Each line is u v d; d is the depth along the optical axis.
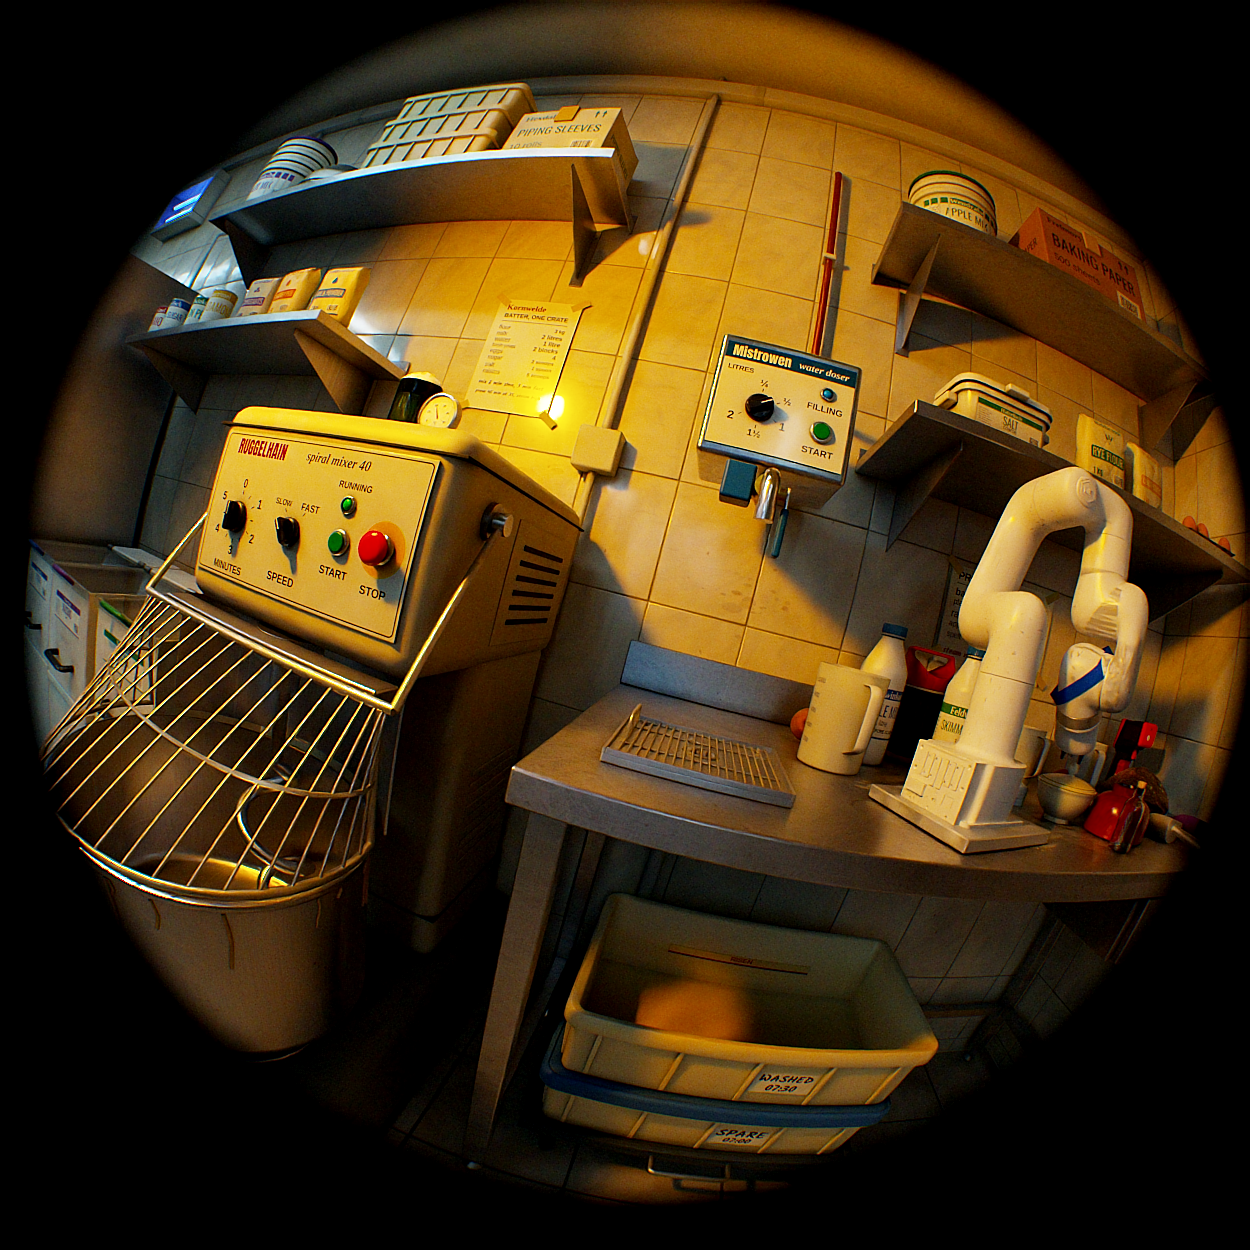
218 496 0.599
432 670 0.604
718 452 0.769
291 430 0.584
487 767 0.892
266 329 0.904
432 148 0.939
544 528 0.860
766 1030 0.774
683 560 1.118
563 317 1.162
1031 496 0.615
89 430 0.998
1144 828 0.485
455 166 0.959
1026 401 0.705
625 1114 0.588
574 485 1.152
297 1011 0.369
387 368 1.129
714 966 0.932
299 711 0.709
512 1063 0.677
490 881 1.057
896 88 0.926
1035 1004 0.873
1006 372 1.029
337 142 1.333
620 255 1.157
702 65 1.077
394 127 0.960
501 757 0.959
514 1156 0.573
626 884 1.113
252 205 1.012
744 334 1.115
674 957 0.943
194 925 0.292
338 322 0.907
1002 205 1.021
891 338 1.071
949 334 1.050
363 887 0.509
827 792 0.630
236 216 1.093
